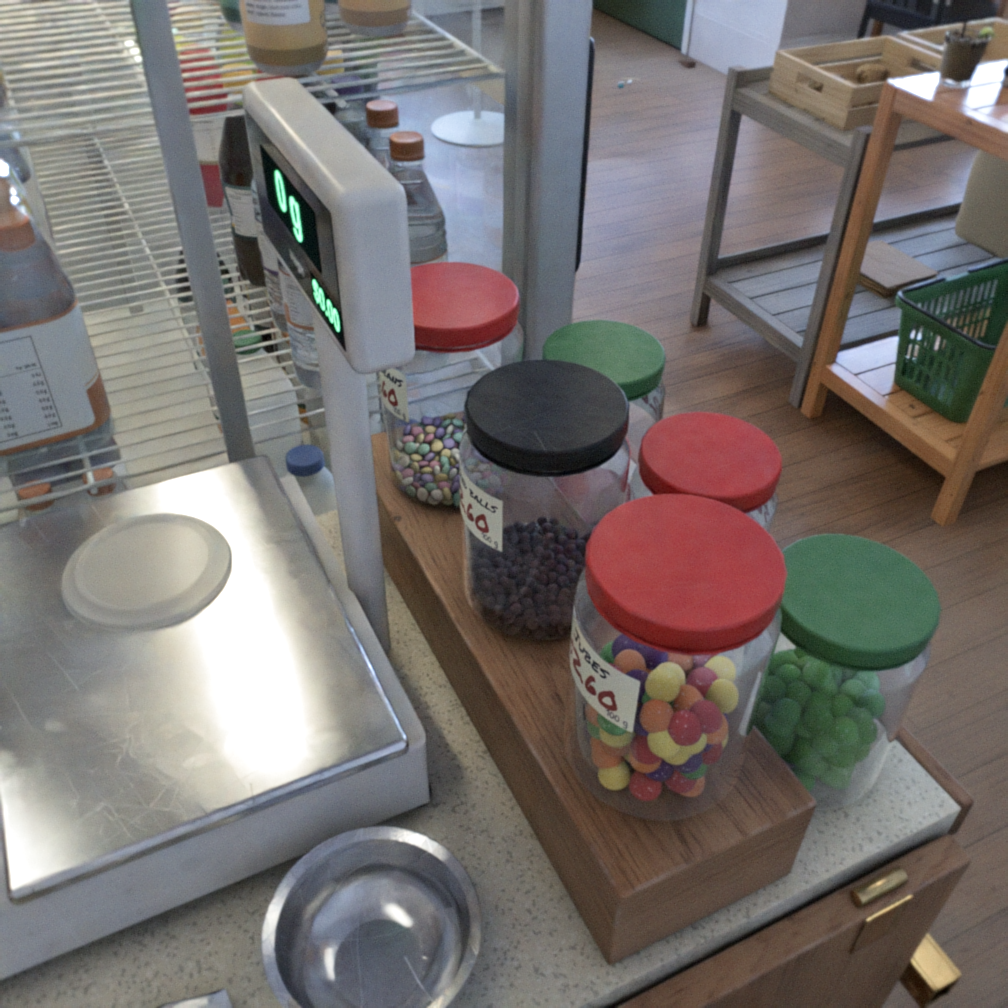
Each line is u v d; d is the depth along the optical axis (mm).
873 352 2563
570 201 855
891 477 2438
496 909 625
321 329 574
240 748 590
